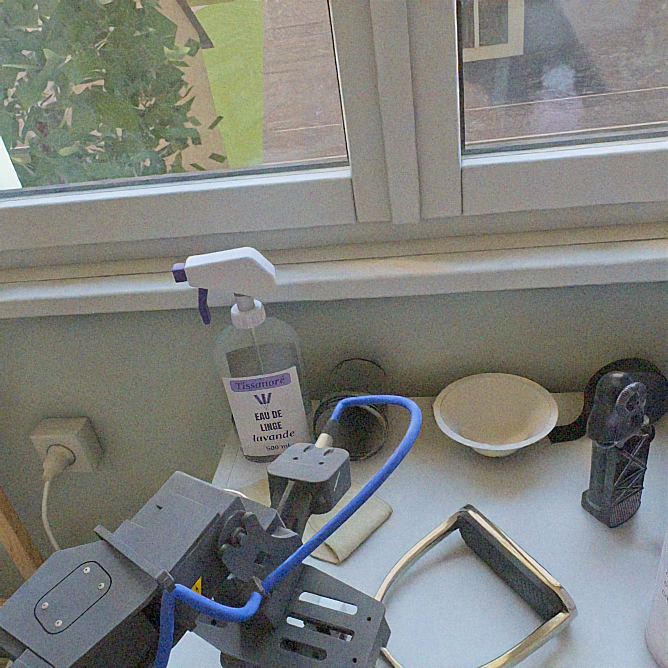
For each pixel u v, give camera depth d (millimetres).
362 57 623
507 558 554
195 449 929
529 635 516
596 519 628
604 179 661
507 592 577
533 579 534
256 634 400
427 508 667
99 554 316
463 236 738
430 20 598
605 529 617
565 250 680
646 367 678
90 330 830
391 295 700
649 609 546
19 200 771
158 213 740
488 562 596
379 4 587
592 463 598
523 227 725
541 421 692
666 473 663
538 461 700
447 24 599
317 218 721
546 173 665
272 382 686
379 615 389
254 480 733
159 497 341
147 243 791
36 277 801
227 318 796
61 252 813
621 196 669
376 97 642
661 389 685
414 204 689
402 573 590
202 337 816
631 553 592
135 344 835
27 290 774
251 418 711
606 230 704
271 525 375
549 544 612
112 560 312
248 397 695
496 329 761
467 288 684
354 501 350
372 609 393
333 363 816
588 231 708
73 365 867
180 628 317
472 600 575
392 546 634
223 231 744
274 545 358
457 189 685
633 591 562
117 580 302
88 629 285
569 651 526
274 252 770
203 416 891
